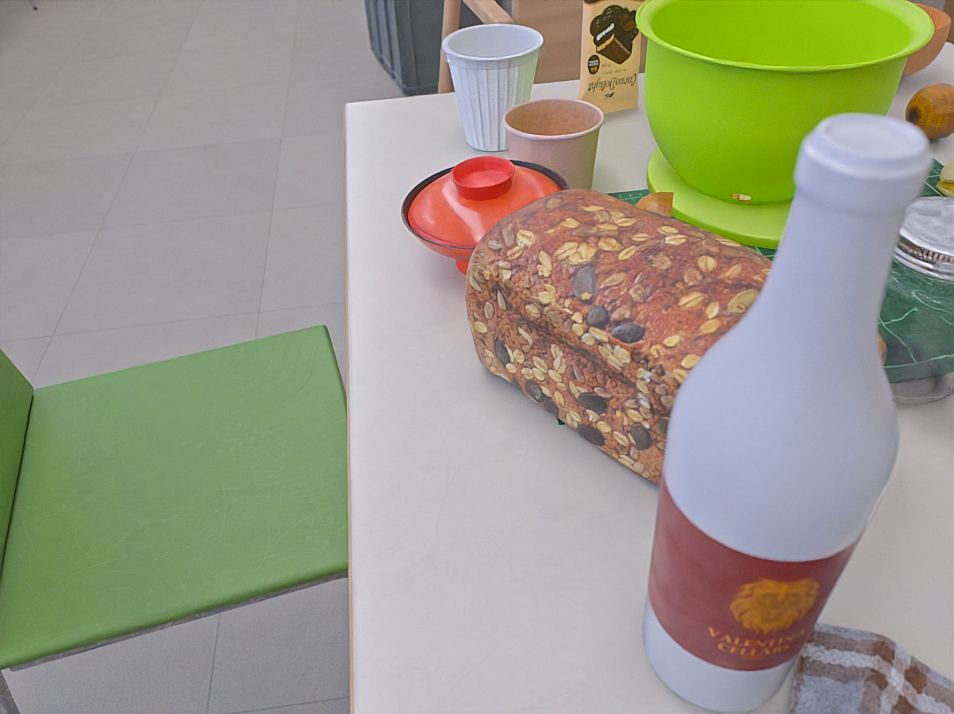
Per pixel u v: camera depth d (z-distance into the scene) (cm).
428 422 54.1
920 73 94.3
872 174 21.2
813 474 26.1
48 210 235.2
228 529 82.7
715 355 28.5
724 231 68.4
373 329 62.4
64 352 182.0
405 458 51.7
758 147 63.5
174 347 181.1
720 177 67.8
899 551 44.2
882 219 22.1
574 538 46.1
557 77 120.3
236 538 81.7
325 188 235.7
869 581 42.8
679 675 37.1
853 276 23.3
